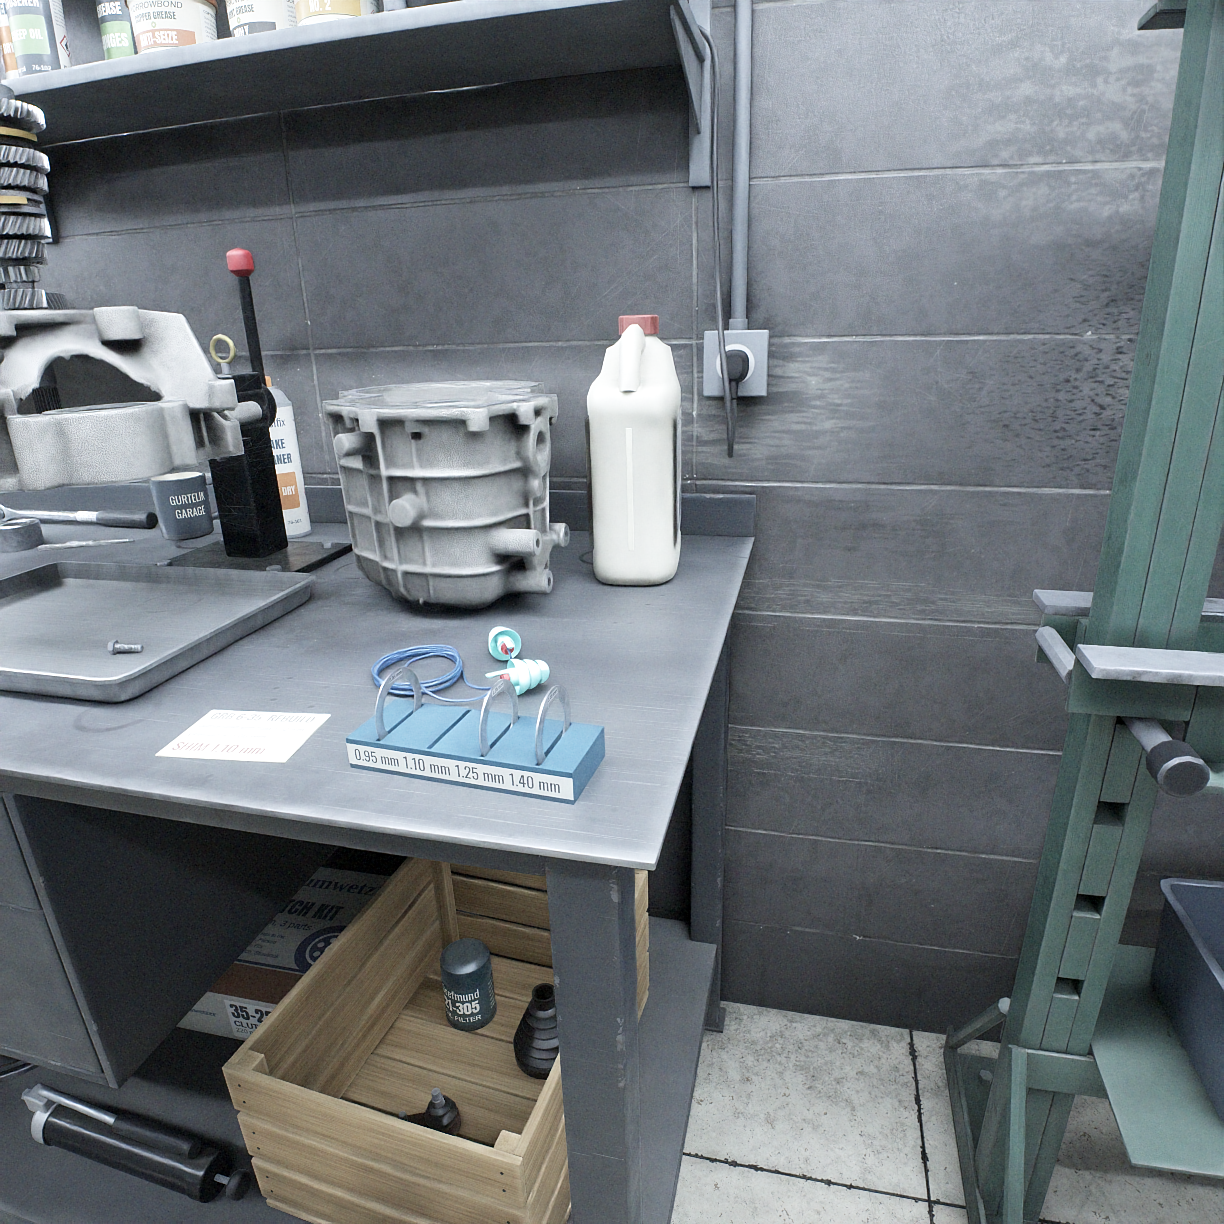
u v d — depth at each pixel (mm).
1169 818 1137
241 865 898
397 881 1145
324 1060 1003
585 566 1009
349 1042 1055
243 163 1135
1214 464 676
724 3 928
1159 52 843
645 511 887
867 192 962
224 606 885
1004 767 1172
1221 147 598
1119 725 773
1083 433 995
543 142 1031
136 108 1026
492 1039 1143
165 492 1170
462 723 564
